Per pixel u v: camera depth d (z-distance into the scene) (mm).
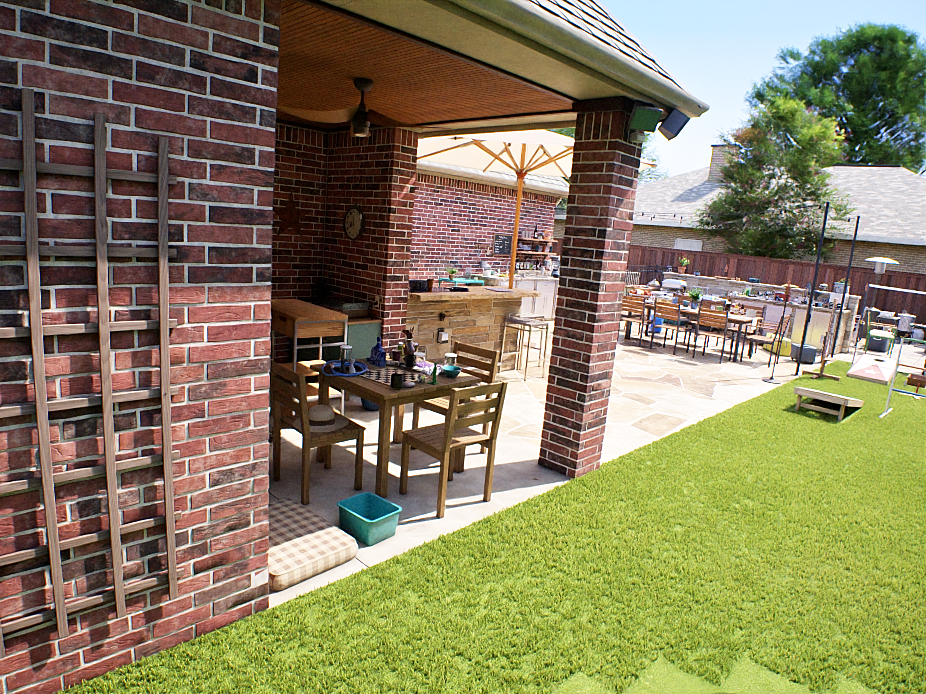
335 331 5159
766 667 2546
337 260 6570
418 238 10695
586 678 2417
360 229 6159
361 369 4280
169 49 1934
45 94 1711
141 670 2207
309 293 6727
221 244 2208
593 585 3106
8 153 1673
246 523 2517
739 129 20081
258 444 2489
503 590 3000
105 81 1819
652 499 4210
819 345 11867
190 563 2360
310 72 3974
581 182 4222
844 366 10377
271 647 2438
